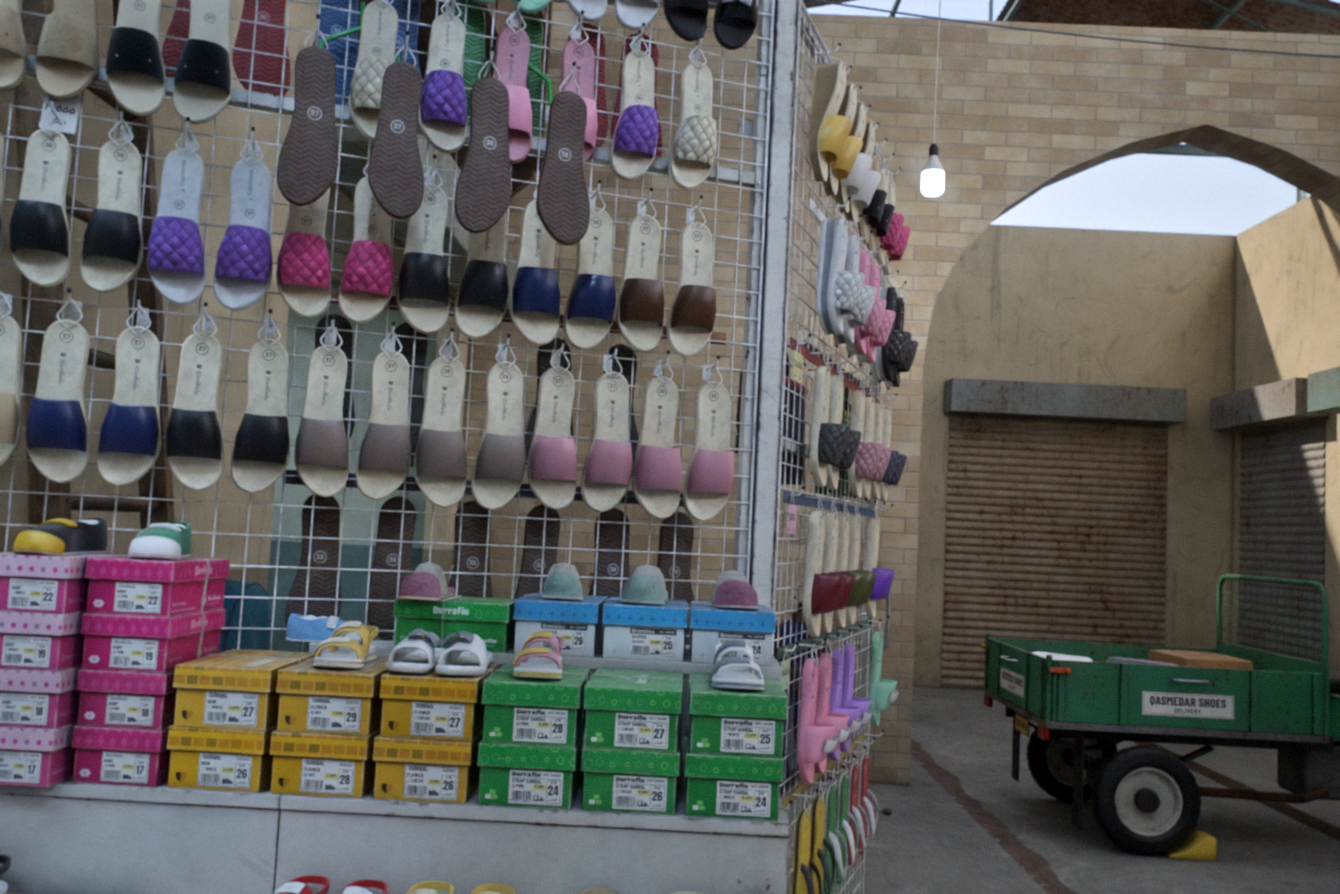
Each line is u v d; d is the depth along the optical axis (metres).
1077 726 4.808
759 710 1.488
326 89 1.686
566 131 1.805
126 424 1.660
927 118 6.187
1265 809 5.772
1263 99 6.169
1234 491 9.946
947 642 9.900
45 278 1.674
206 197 2.806
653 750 1.488
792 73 2.143
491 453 1.838
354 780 1.490
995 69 6.203
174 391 2.684
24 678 1.474
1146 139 6.178
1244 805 5.840
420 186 1.725
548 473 1.874
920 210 6.148
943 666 9.883
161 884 1.479
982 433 10.046
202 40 1.722
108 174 1.708
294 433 5.980
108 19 2.309
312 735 1.492
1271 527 9.281
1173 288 10.127
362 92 1.825
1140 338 10.096
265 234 1.746
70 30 1.671
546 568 1.988
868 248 2.824
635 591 1.733
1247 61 6.187
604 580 2.021
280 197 3.298
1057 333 10.110
